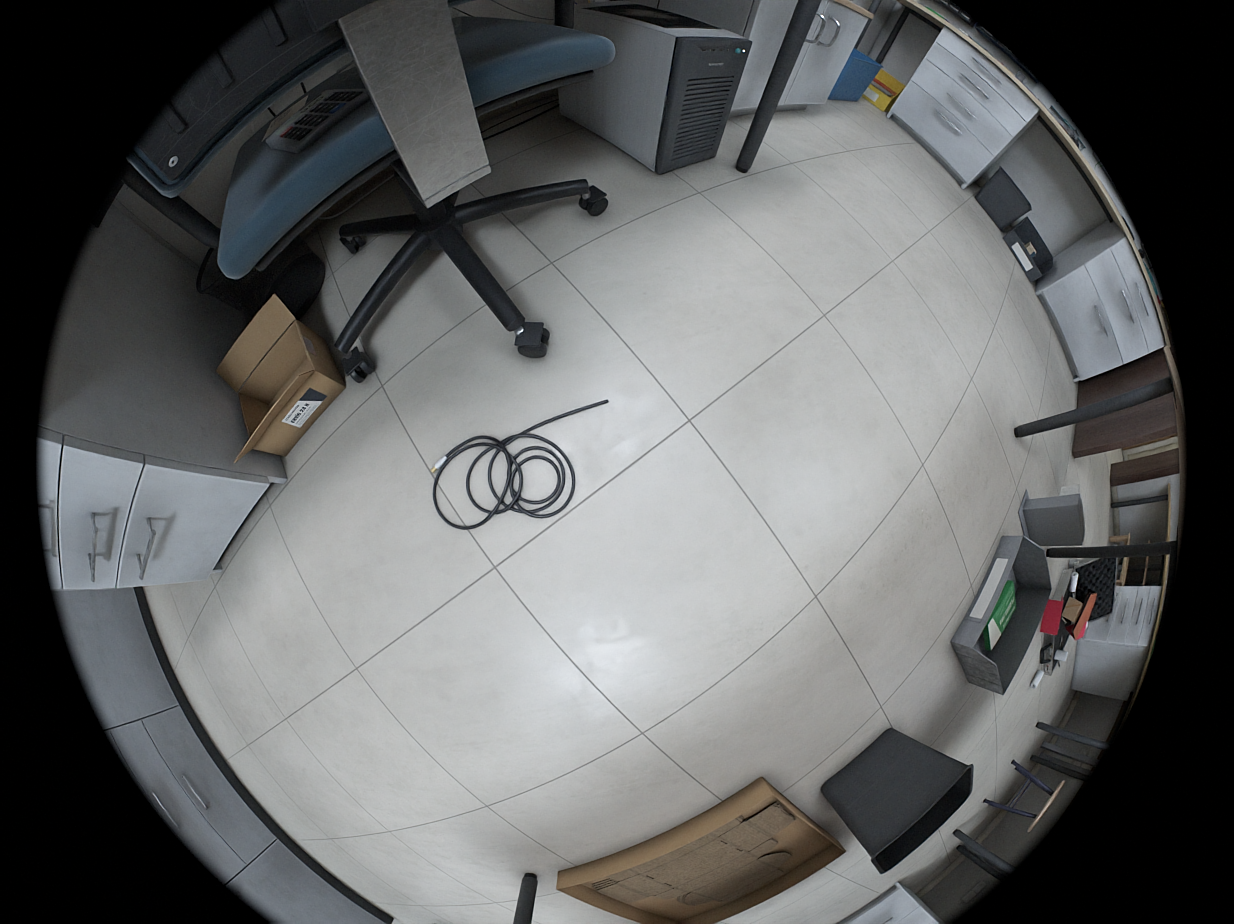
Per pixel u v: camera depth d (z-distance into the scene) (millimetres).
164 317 270
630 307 648
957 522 621
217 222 368
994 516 628
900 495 623
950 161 778
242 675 506
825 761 543
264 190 160
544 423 611
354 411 608
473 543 588
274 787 443
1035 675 551
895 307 684
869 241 710
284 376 591
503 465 605
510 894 453
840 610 591
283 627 541
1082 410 358
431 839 479
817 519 611
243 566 551
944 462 638
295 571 561
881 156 798
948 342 684
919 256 721
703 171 710
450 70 134
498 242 661
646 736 552
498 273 651
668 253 668
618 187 691
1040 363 725
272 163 166
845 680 571
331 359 608
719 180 708
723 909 430
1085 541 642
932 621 590
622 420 621
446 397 617
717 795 532
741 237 683
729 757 547
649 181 697
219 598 531
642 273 659
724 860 482
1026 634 460
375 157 205
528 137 715
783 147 749
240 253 168
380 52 84
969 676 549
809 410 636
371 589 568
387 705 536
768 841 492
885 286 691
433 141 192
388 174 694
